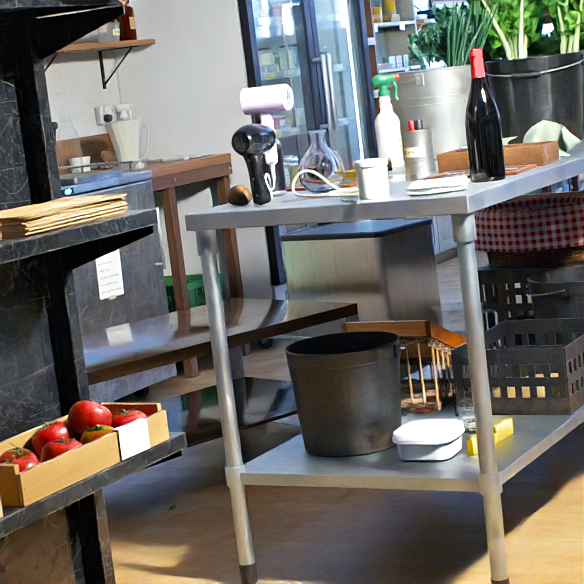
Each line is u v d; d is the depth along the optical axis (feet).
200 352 15.049
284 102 12.010
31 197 8.711
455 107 14.417
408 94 14.480
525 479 14.353
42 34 8.615
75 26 8.501
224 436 12.124
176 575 12.749
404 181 12.462
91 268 18.718
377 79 14.135
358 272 17.212
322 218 11.300
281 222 11.469
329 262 17.444
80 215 8.052
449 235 29.811
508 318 16.781
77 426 8.285
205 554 13.222
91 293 18.703
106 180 19.009
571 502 13.477
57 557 8.810
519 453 11.717
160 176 20.468
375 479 11.561
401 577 12.053
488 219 15.939
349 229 17.602
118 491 15.635
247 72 21.761
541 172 12.000
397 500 14.160
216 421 15.824
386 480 11.518
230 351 17.856
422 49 15.616
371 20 27.554
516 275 15.775
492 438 11.084
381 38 30.304
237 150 11.702
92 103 22.272
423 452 11.759
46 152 8.661
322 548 13.009
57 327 8.839
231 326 15.853
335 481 11.729
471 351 10.990
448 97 14.384
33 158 8.702
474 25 14.812
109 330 16.538
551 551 12.250
